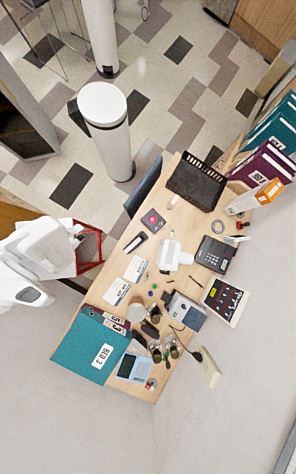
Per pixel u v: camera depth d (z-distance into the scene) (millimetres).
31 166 1212
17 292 159
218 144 1546
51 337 630
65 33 1331
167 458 396
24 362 479
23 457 301
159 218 576
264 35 1586
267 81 1535
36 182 1212
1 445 299
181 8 1592
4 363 443
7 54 1226
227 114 1596
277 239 490
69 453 344
